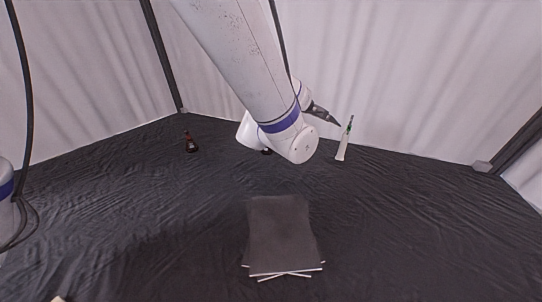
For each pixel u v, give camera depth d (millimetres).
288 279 382
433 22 571
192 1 170
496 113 624
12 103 669
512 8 494
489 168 687
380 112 790
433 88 663
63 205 557
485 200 575
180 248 440
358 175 685
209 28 190
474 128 670
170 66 1147
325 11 670
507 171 673
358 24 655
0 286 371
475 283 376
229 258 419
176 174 690
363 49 688
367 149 854
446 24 562
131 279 382
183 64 1117
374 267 403
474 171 707
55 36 723
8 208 264
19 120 693
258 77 241
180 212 534
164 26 1021
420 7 572
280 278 384
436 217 519
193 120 1178
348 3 632
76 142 859
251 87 251
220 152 830
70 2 735
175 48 1066
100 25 834
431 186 632
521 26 507
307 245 419
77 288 368
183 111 1289
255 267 378
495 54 555
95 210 540
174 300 351
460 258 420
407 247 442
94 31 825
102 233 475
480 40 553
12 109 672
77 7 757
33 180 659
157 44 1048
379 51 670
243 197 586
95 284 374
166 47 1086
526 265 406
